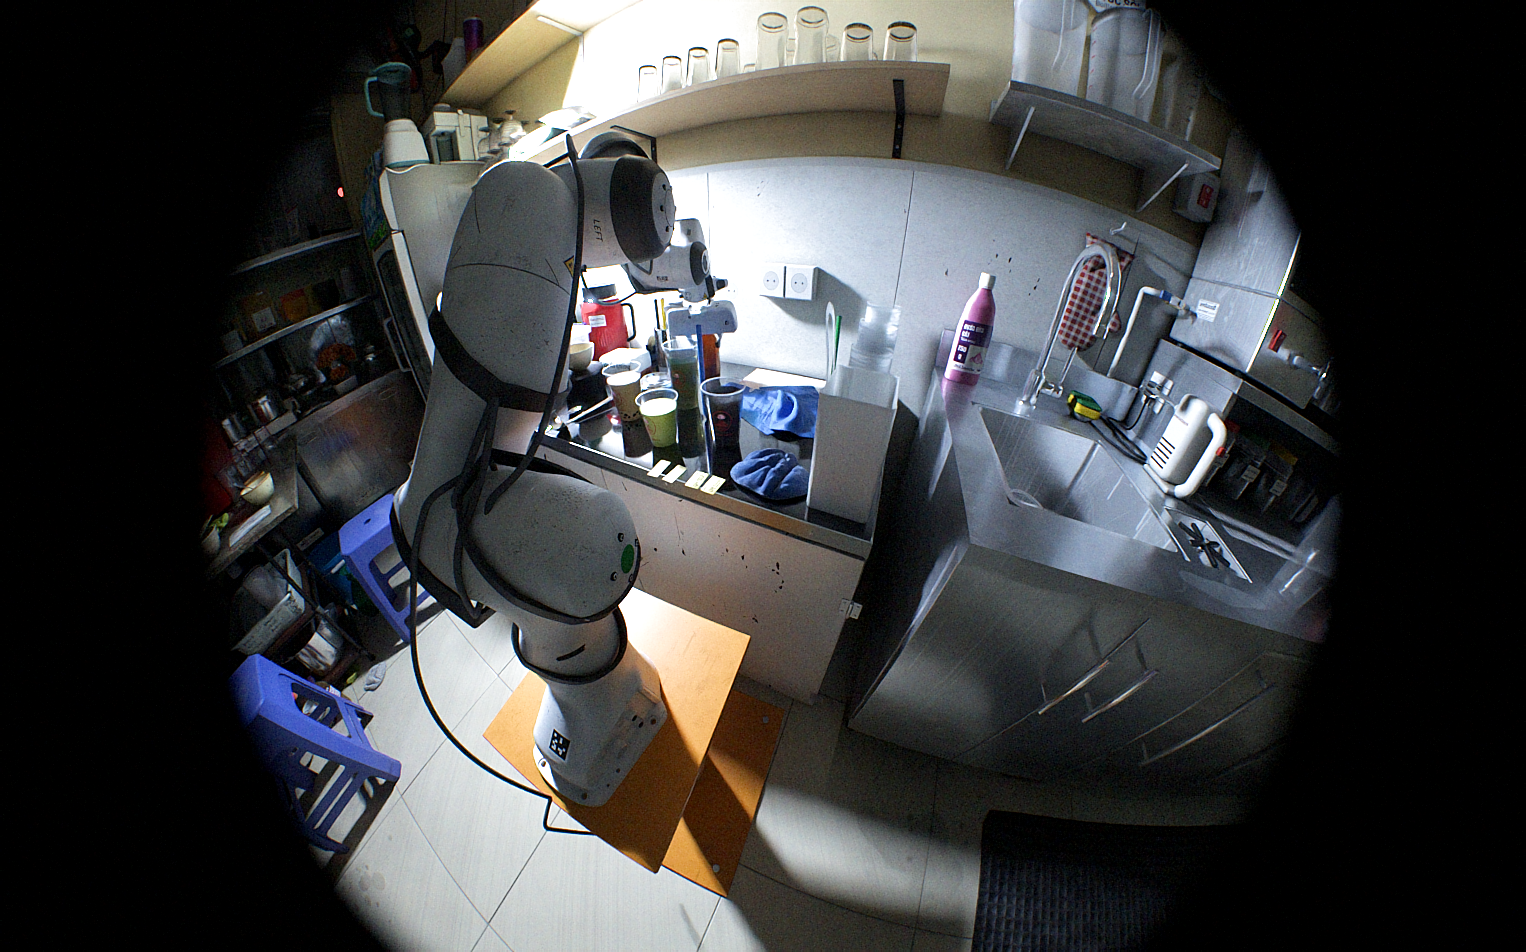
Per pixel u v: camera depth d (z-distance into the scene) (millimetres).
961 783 713
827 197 721
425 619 969
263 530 348
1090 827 524
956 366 712
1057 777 560
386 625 897
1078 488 592
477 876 432
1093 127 339
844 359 942
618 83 694
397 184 610
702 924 472
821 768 778
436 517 176
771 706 905
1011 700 451
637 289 599
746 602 692
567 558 179
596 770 315
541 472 242
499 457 215
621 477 633
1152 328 525
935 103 474
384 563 1128
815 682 786
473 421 187
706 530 606
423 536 175
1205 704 276
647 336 1180
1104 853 456
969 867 539
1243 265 262
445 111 674
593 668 297
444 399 166
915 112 536
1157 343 532
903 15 419
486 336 169
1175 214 380
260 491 385
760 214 805
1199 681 264
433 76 766
